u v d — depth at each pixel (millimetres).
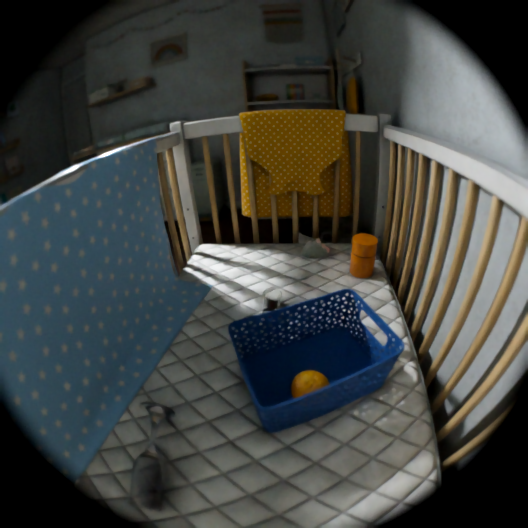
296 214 975
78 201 422
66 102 2631
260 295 749
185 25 1801
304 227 1509
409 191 628
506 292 238
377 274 781
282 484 306
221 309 710
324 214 981
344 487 283
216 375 524
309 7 1597
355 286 743
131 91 2101
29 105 2014
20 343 264
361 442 355
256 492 296
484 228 355
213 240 2167
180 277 861
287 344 572
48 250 348
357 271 769
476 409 294
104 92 2051
